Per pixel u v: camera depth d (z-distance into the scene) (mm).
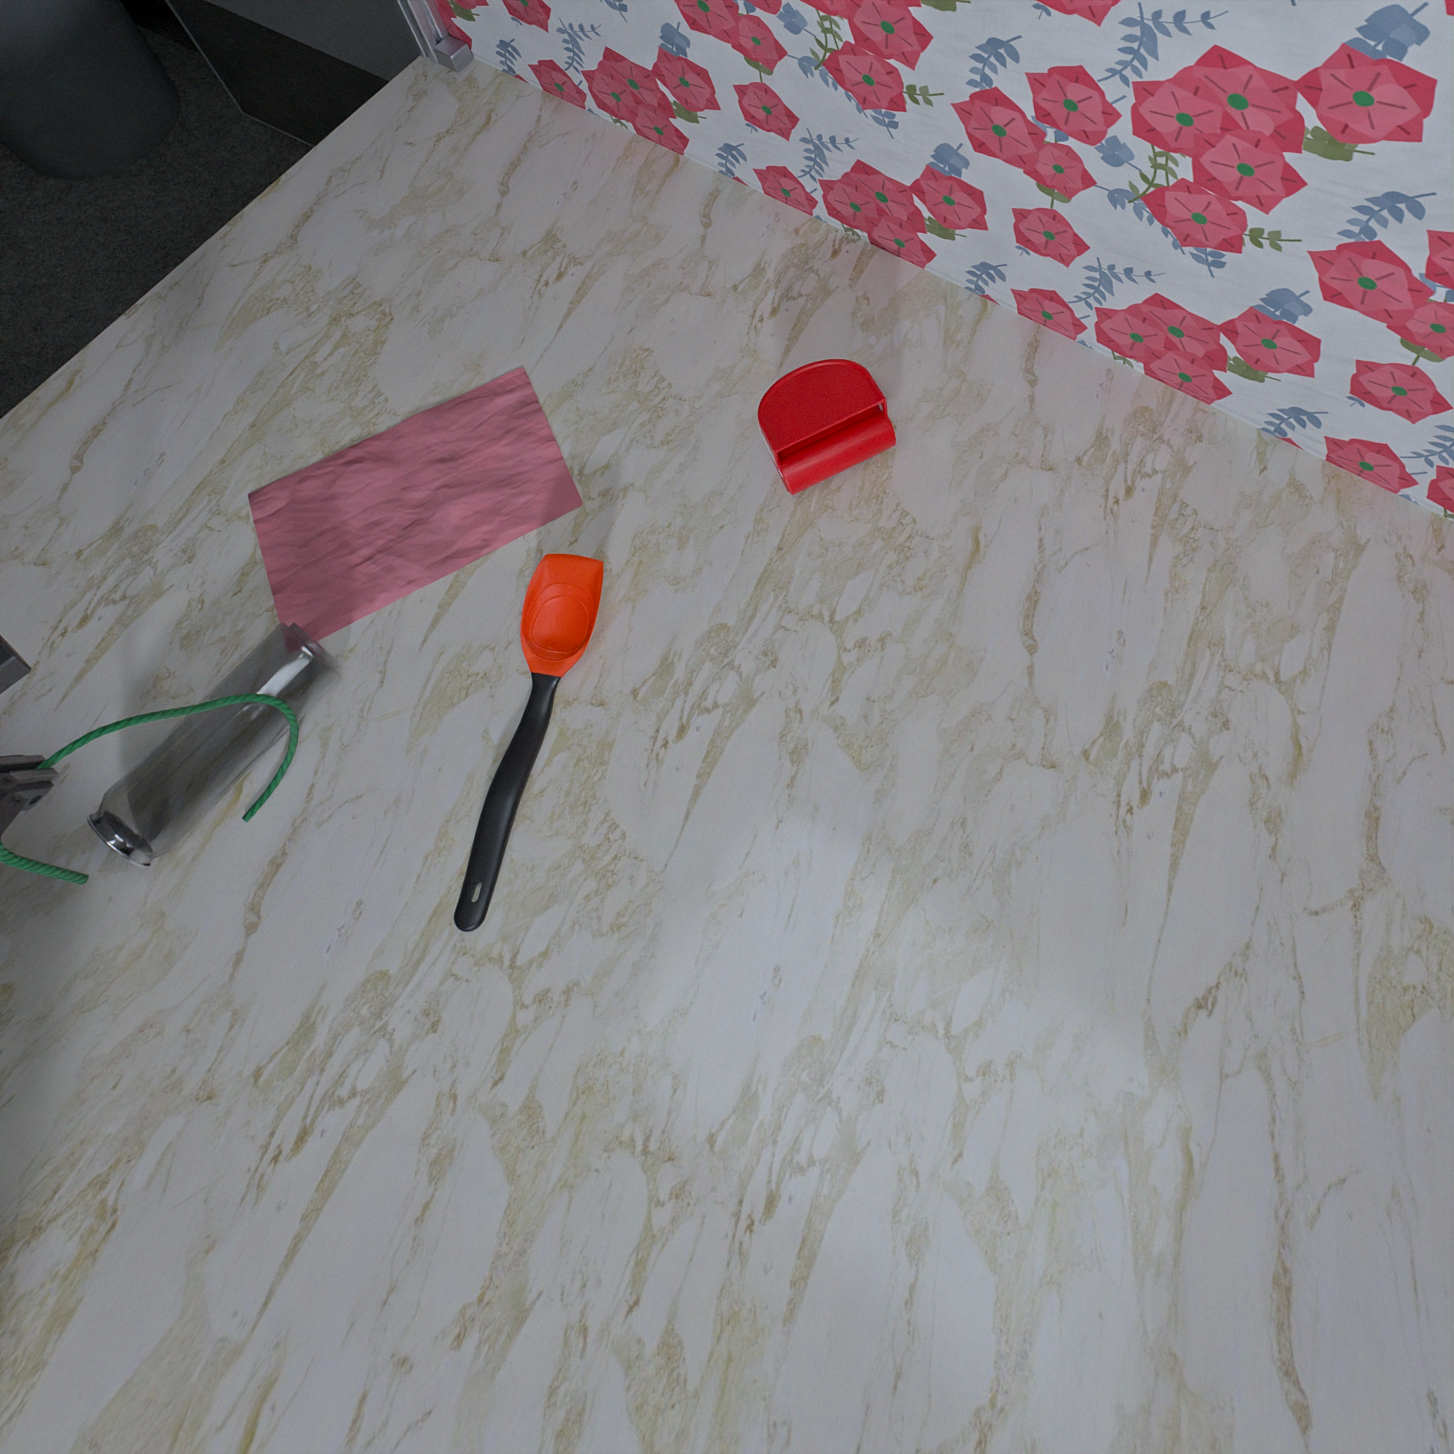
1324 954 924
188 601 1111
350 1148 882
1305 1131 867
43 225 2534
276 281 1315
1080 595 1085
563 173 1391
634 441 1188
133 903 974
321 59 2237
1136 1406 803
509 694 1053
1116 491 1142
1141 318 1149
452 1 1429
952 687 1043
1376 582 1086
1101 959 926
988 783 999
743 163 1340
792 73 1167
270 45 2304
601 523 1140
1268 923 936
